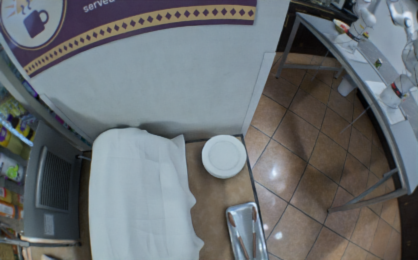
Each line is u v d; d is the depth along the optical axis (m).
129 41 0.317
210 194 0.606
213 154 0.638
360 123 1.656
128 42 0.319
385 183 1.223
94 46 0.293
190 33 0.336
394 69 0.938
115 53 0.334
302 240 1.057
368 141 1.521
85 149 0.731
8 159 0.206
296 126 1.604
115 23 0.263
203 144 0.708
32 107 0.361
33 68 0.251
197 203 0.588
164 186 0.477
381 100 0.615
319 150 1.470
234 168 0.602
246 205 0.576
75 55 0.294
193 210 0.574
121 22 0.266
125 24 0.273
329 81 2.007
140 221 0.378
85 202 0.550
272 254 1.020
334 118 1.675
